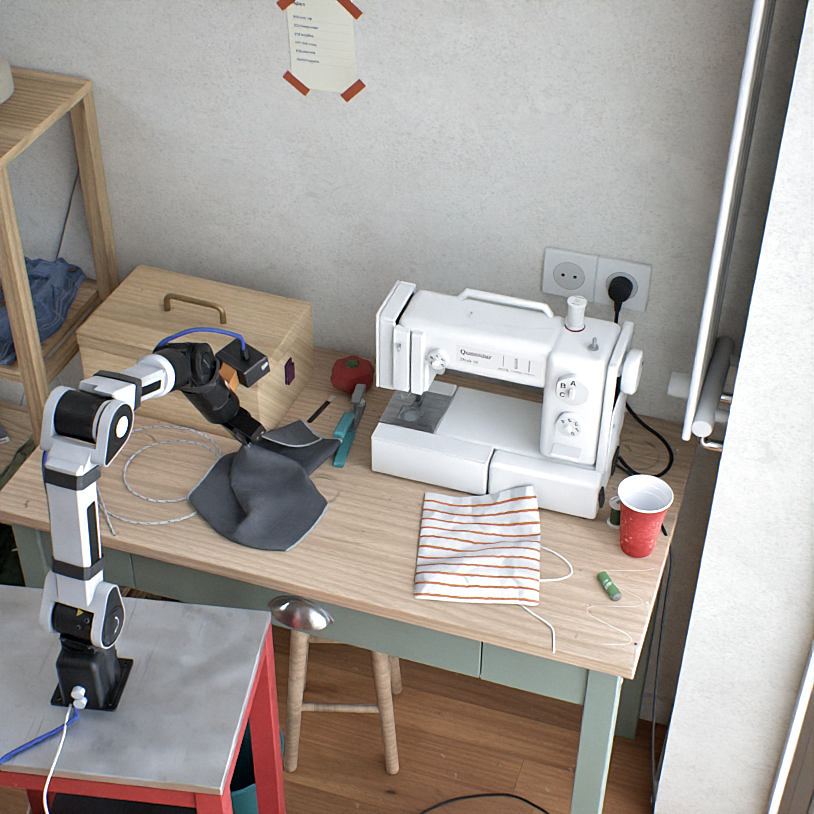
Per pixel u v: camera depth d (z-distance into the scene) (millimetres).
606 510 2201
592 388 2064
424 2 2064
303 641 2525
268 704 2133
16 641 2007
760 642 2242
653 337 2289
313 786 2696
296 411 2378
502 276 2309
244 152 2322
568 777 2720
